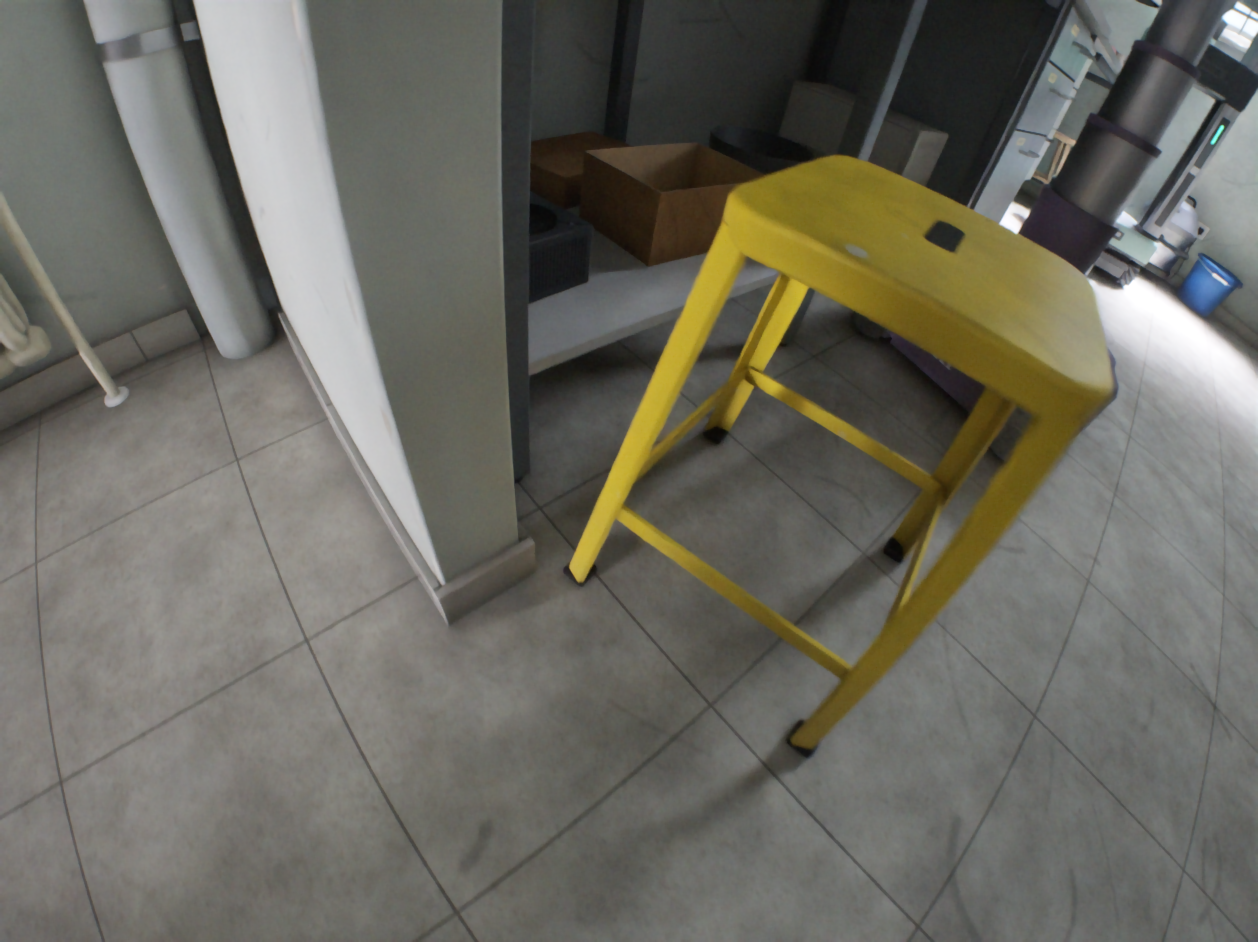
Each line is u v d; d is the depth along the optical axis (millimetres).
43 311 588
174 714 442
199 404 717
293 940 343
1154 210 1621
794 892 428
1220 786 500
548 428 776
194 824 383
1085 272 764
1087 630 660
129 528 564
